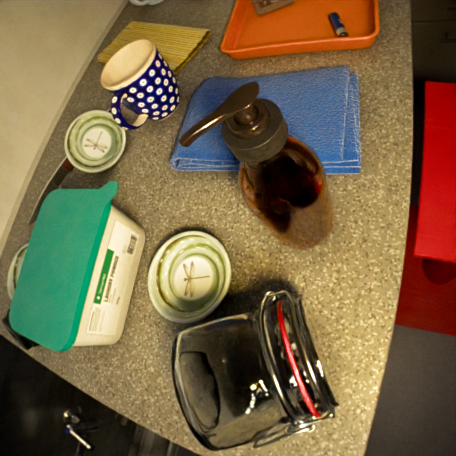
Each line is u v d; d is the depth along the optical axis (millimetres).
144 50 413
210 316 326
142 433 954
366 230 297
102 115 461
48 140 575
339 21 383
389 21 374
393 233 286
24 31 495
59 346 274
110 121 466
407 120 318
